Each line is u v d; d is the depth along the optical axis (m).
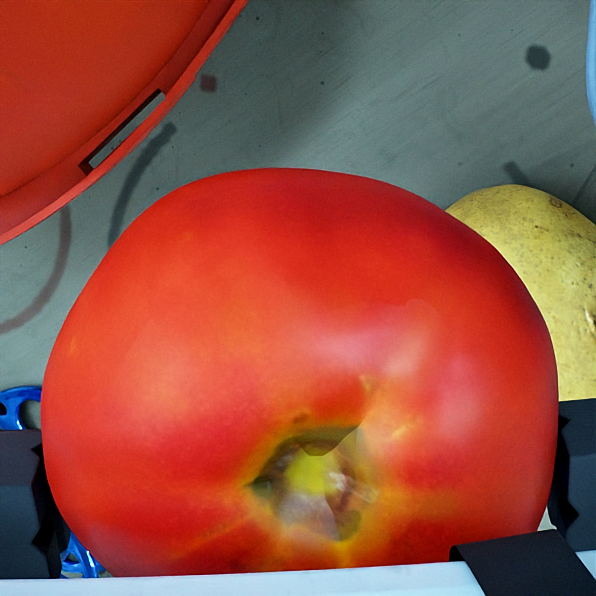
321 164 0.441
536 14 0.401
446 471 0.142
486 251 0.155
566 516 0.161
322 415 0.141
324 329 0.140
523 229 0.378
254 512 0.144
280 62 0.430
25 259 0.487
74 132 0.359
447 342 0.143
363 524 0.144
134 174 0.461
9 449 0.166
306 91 0.432
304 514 0.146
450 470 0.142
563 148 0.416
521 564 0.119
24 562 0.162
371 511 0.144
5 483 0.158
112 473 0.144
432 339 0.143
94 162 0.463
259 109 0.439
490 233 0.379
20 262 0.489
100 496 0.146
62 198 0.384
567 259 0.376
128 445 0.141
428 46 0.415
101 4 0.310
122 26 0.325
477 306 0.147
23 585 0.124
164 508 0.143
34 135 0.339
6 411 0.519
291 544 0.145
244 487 0.143
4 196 0.389
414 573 0.122
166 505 0.143
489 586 0.116
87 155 0.385
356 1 0.415
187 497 0.142
